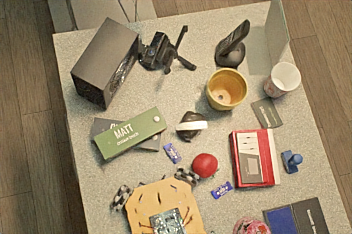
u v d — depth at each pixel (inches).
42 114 75.64
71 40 41.64
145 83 41.31
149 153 39.33
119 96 40.58
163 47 40.14
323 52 86.72
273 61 42.65
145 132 37.61
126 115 40.12
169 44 40.64
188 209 36.17
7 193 70.99
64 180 72.78
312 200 39.71
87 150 38.69
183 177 36.73
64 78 40.41
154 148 38.41
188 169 39.36
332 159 80.12
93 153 38.68
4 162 72.39
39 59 78.58
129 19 73.66
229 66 42.13
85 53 35.12
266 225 35.91
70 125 39.16
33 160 73.10
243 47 42.12
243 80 38.76
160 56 39.94
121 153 39.00
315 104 83.04
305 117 42.40
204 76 42.32
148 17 77.06
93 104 40.03
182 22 43.78
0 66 77.24
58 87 77.47
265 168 38.56
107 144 36.86
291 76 41.12
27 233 69.56
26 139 73.99
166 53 40.13
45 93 76.83
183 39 43.23
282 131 41.65
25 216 70.29
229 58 41.60
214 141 40.47
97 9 73.45
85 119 39.51
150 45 41.26
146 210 36.00
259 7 45.49
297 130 41.88
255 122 41.57
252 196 39.38
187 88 41.71
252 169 38.38
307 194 40.10
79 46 41.56
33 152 73.50
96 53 35.25
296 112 42.44
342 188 78.69
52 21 81.14
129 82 41.13
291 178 40.36
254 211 38.99
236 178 38.77
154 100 40.91
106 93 36.18
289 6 88.94
